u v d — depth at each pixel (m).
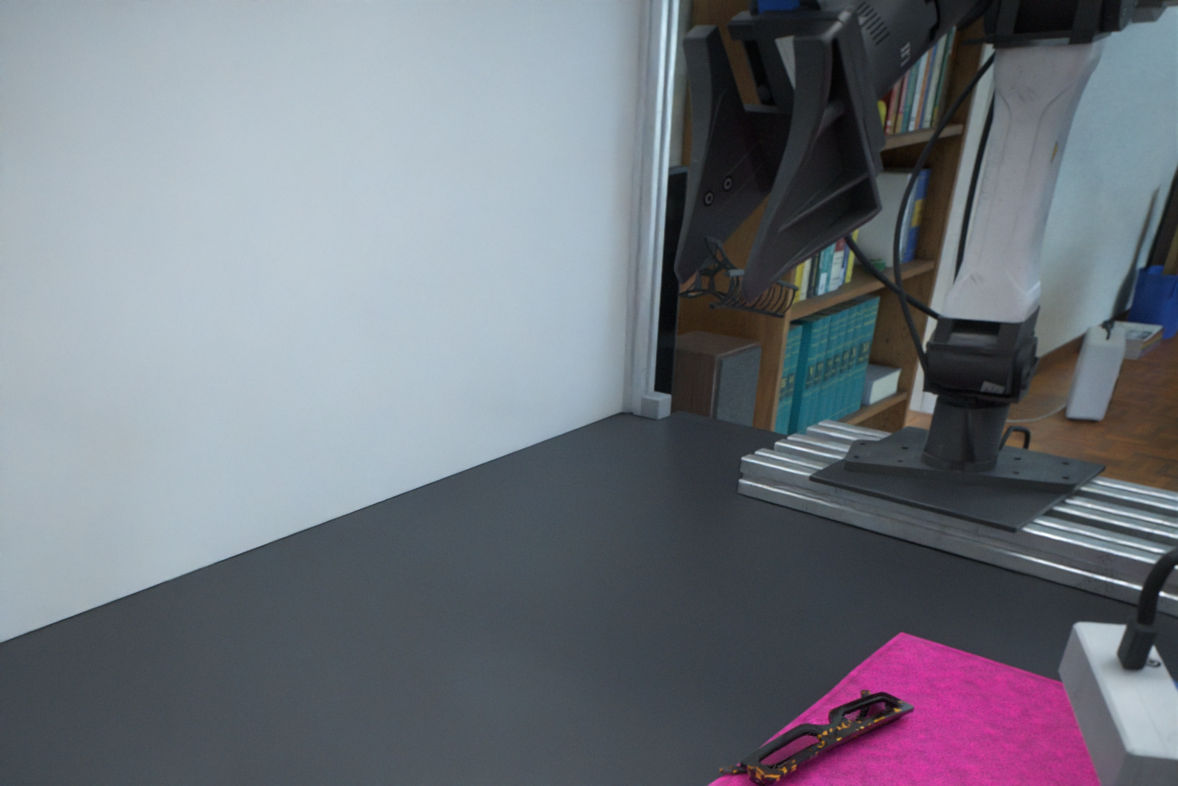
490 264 1.057
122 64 0.745
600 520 1.004
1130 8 0.696
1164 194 4.322
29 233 0.748
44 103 0.721
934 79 2.169
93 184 0.764
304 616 0.866
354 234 0.933
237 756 0.694
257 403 0.935
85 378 0.819
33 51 0.704
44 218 0.751
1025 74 0.724
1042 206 0.771
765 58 0.503
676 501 1.034
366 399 1.018
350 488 1.050
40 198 0.744
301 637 0.834
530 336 1.138
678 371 1.909
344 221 0.921
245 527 0.981
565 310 1.159
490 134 0.991
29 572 0.852
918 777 0.621
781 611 0.821
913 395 3.739
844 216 0.524
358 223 0.931
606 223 1.148
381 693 0.752
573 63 1.025
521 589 0.885
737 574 0.883
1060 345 4.139
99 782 0.678
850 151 0.498
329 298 0.942
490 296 1.074
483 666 0.776
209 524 0.952
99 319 0.807
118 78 0.747
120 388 0.842
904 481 0.921
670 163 2.046
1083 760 0.625
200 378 0.887
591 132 1.078
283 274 0.901
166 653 0.825
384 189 0.936
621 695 0.729
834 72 0.467
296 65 0.833
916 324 2.493
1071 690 0.387
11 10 0.686
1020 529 0.836
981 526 0.860
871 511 0.940
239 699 0.757
